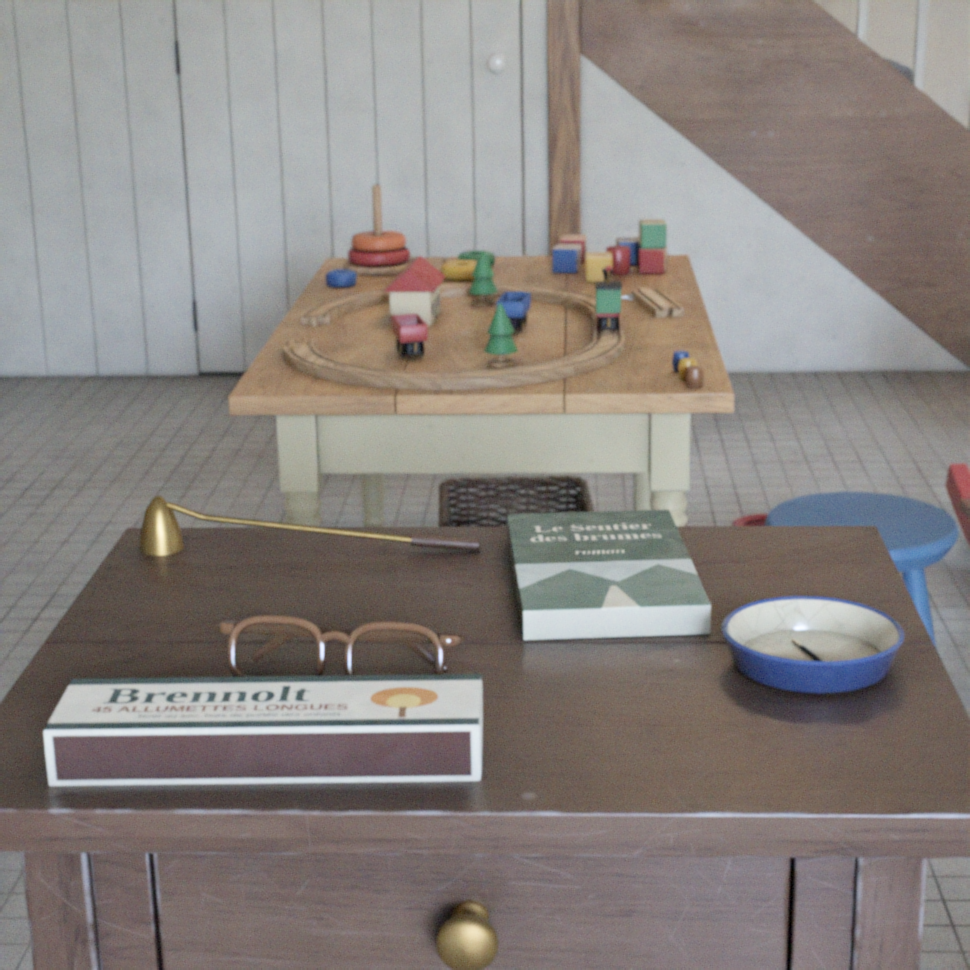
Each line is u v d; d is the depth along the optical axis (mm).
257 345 4149
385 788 887
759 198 4000
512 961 931
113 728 888
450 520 2986
